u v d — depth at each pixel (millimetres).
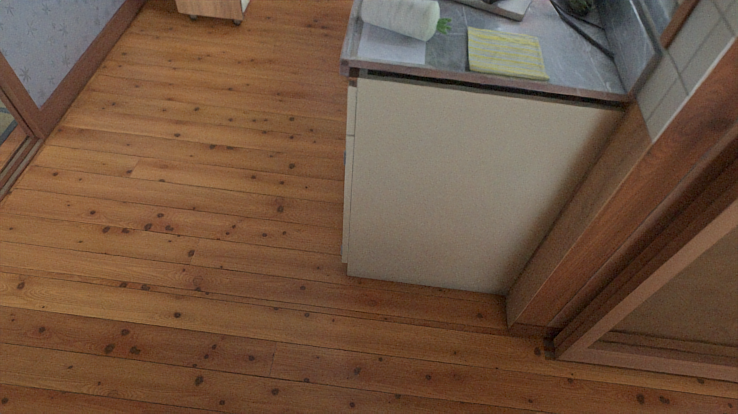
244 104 1943
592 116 900
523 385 1343
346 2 2454
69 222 1553
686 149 789
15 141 1741
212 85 1999
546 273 1184
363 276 1504
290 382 1303
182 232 1561
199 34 2204
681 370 1363
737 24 621
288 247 1556
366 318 1430
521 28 963
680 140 775
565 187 1070
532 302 1281
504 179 1070
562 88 857
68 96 1853
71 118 1830
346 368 1336
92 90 1930
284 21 2313
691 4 712
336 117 1936
